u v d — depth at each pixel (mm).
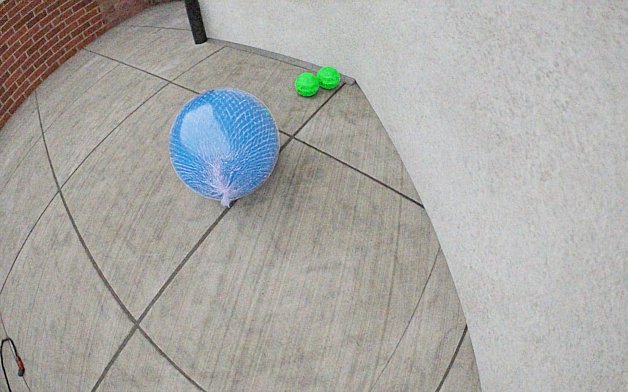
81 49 1269
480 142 322
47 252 411
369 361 358
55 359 259
